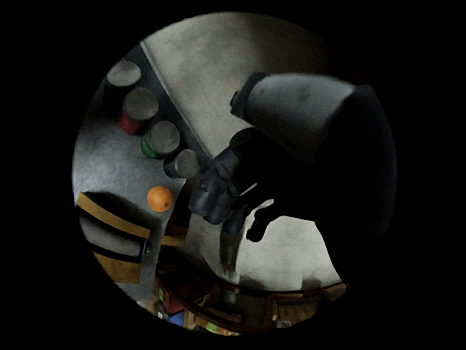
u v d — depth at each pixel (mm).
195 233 726
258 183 123
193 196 68
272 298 193
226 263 495
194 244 654
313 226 459
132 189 135
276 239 516
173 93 149
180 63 86
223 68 106
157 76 91
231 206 116
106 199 67
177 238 580
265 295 236
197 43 52
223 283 362
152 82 100
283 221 579
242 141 70
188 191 769
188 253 602
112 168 87
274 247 484
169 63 79
